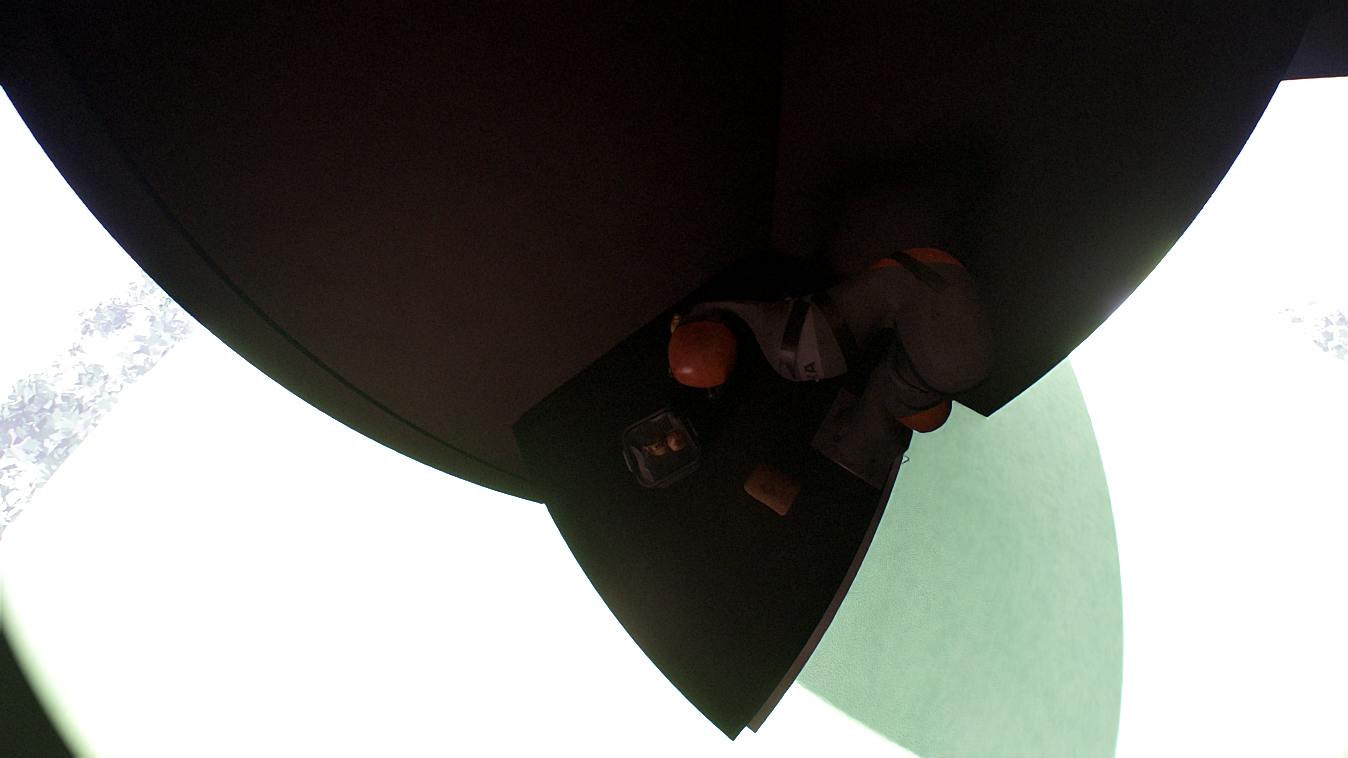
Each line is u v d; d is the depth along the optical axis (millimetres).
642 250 1150
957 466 1242
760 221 1908
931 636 588
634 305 1256
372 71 217
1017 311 1054
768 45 1106
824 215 1683
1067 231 710
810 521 623
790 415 913
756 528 621
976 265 1137
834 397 957
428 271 501
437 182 443
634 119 818
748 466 774
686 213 1269
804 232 1872
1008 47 532
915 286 281
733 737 205
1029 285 952
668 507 672
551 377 1002
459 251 557
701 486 726
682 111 956
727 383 1037
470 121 442
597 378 1057
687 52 815
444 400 631
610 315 1155
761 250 2129
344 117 213
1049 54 436
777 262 2221
